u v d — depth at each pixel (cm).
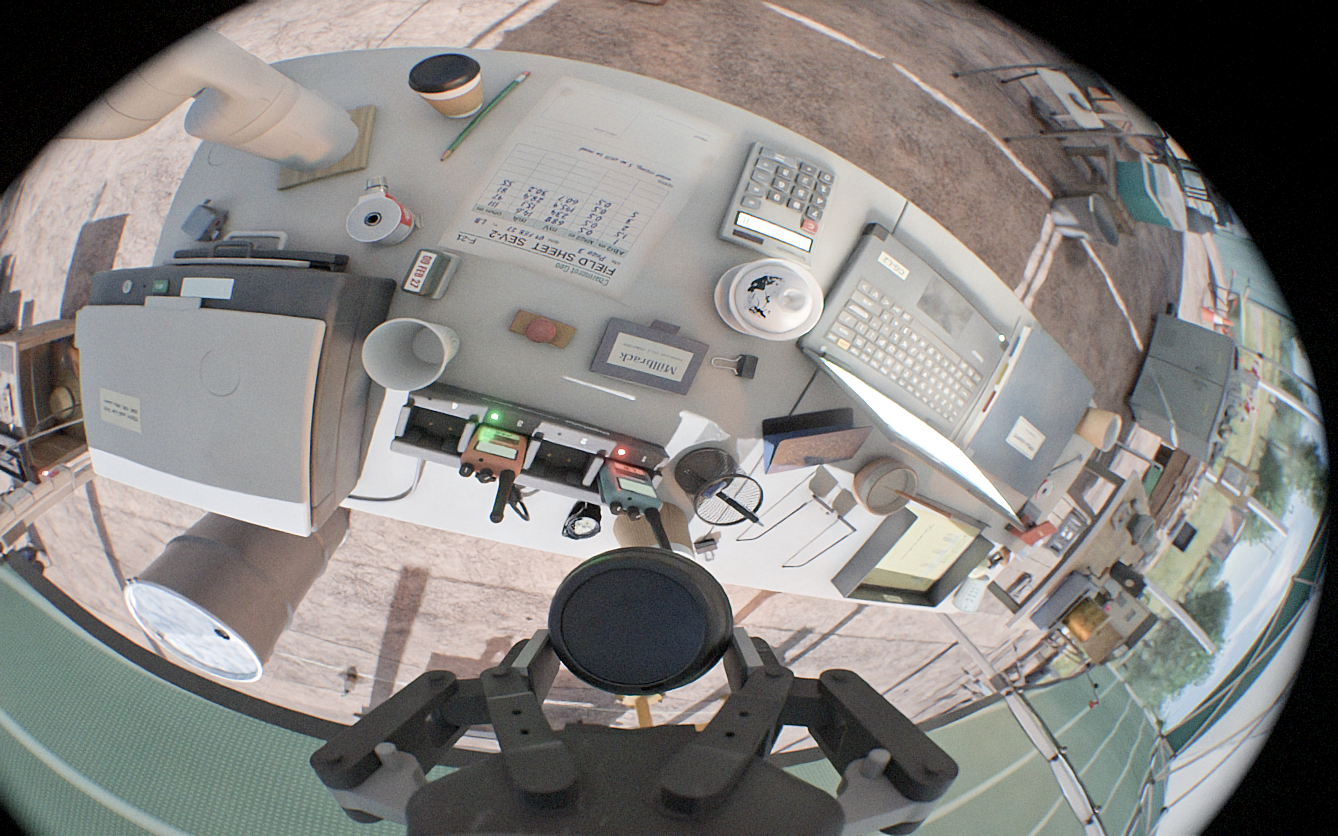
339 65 14.1
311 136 17.6
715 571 67.2
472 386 45.5
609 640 13.8
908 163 73.0
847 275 38.5
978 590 76.6
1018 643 318.4
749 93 61.1
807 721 10.0
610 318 42.4
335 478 41.8
